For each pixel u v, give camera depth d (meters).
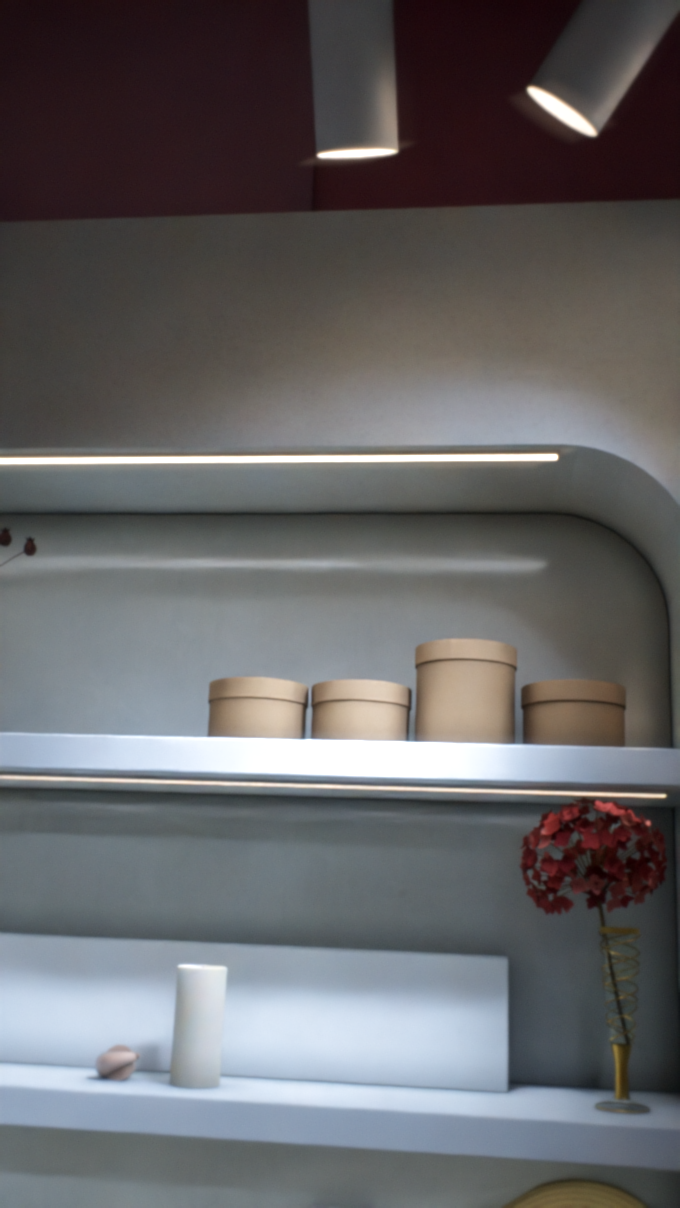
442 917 1.662
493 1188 1.569
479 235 1.616
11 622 1.851
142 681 1.801
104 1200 1.624
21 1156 1.651
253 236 1.658
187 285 1.652
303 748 1.468
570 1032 1.605
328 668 1.771
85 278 1.675
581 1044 1.599
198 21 1.891
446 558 1.791
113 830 1.750
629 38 1.123
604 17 1.119
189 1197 1.611
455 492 1.720
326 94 1.179
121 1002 1.592
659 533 1.626
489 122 1.795
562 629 1.743
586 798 1.508
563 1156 1.318
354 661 1.769
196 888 1.714
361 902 1.681
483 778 1.432
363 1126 1.351
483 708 1.514
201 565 1.836
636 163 1.748
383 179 1.793
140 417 1.610
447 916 1.662
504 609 1.761
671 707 1.699
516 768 1.430
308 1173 1.601
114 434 1.609
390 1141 1.344
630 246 1.585
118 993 1.595
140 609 1.831
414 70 1.834
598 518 1.761
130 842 1.742
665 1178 1.547
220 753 1.479
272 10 1.879
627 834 1.428
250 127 1.830
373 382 1.581
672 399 1.524
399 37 1.852
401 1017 1.544
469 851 1.680
